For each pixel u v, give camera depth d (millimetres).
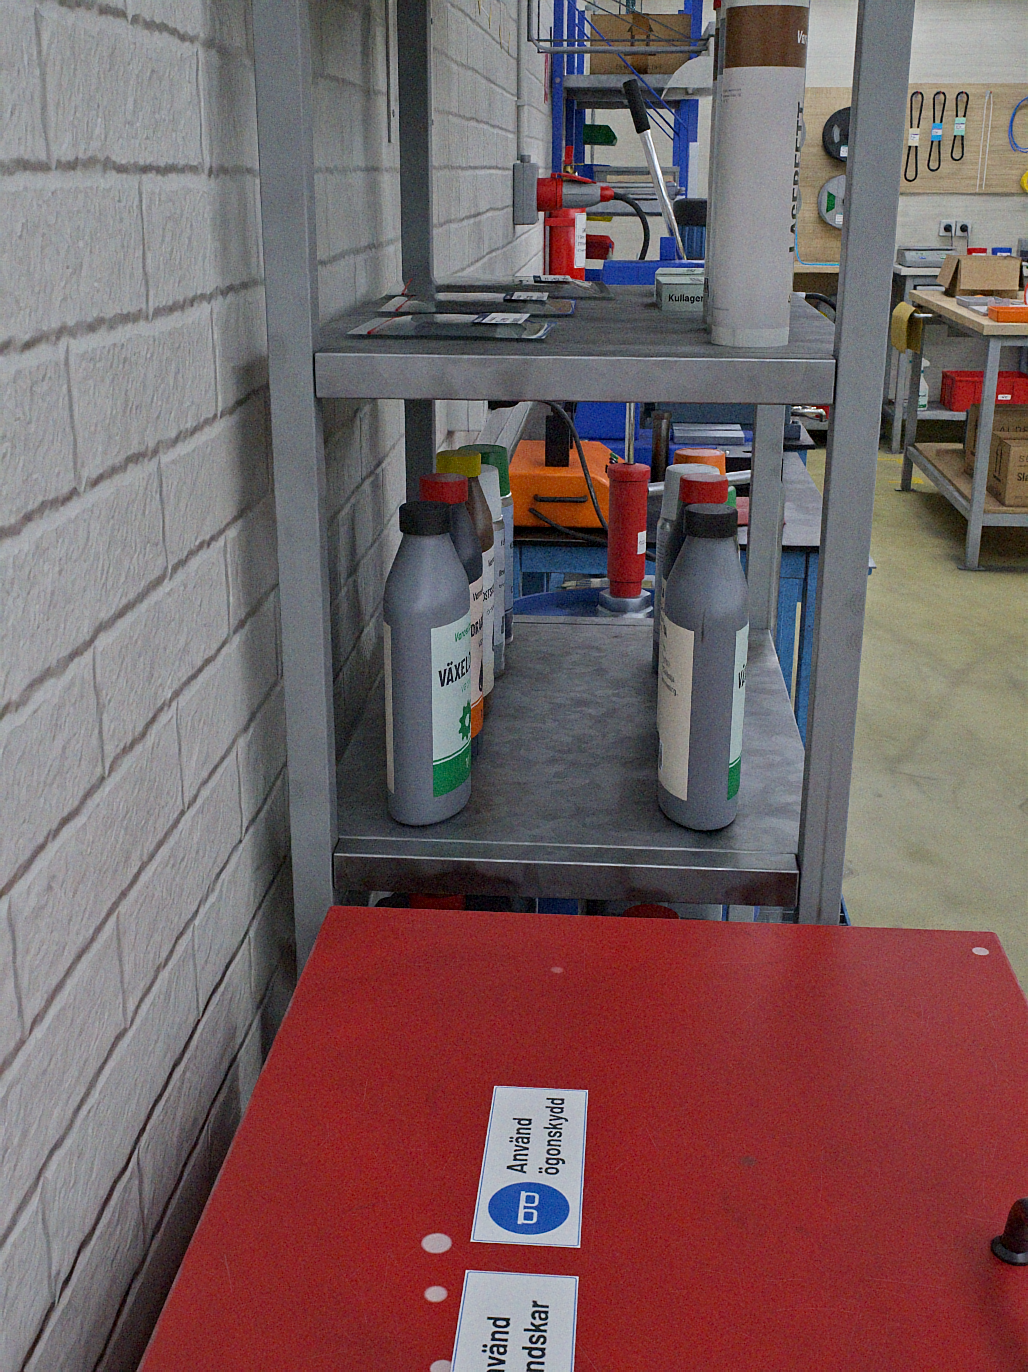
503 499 1548
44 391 699
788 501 2778
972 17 7476
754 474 1608
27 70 669
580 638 1624
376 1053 877
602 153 7816
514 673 1511
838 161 7701
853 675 1038
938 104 7602
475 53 2499
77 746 755
